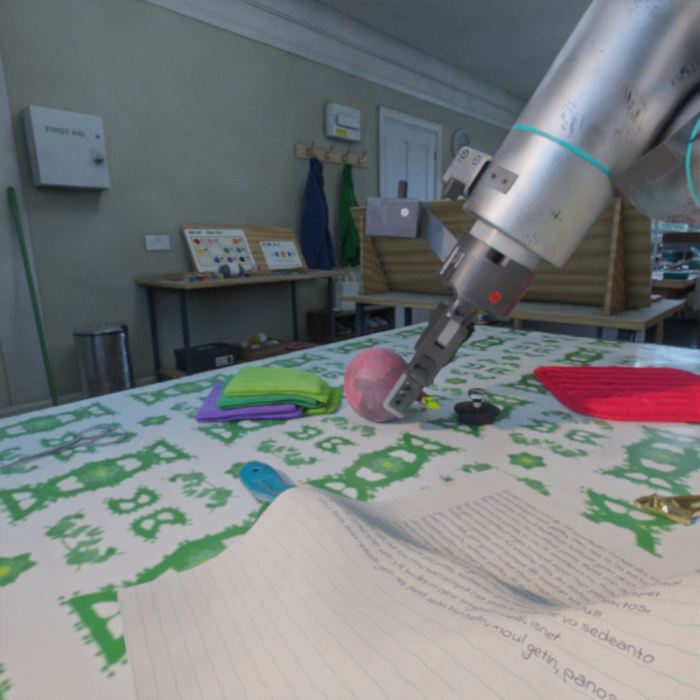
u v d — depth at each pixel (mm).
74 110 2427
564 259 376
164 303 2915
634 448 396
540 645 143
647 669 129
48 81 2330
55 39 2326
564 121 333
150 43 2645
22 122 2278
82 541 282
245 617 210
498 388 563
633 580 242
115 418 484
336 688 152
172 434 441
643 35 308
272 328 3547
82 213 2519
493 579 194
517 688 137
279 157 3377
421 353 378
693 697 120
